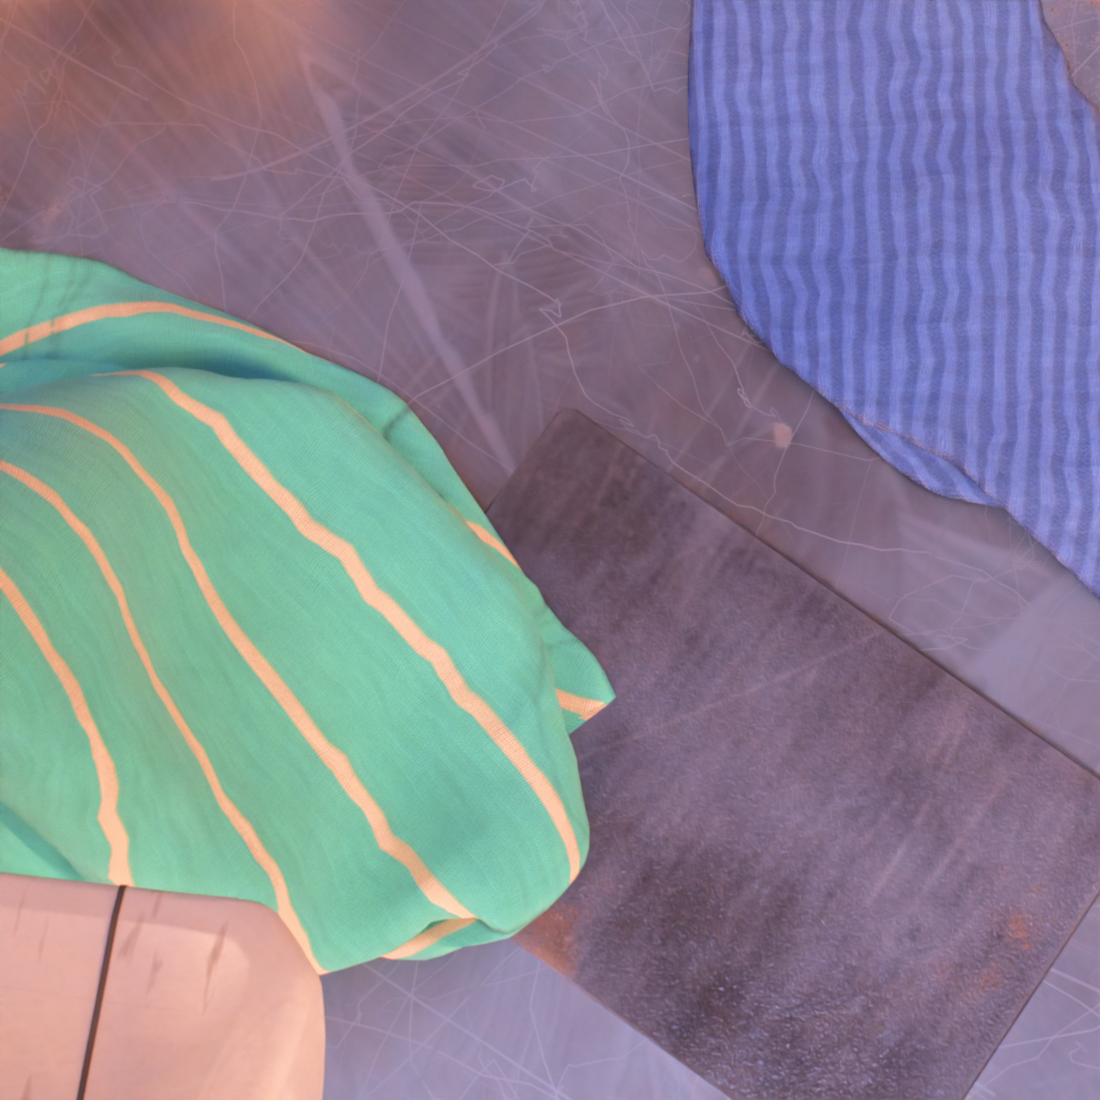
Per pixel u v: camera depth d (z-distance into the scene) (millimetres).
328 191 607
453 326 603
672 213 609
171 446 547
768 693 586
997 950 578
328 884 551
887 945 578
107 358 585
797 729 585
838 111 609
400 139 610
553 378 602
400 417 590
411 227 606
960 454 594
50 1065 351
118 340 585
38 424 520
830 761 584
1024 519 593
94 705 493
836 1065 573
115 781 498
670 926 577
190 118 609
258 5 614
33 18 611
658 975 575
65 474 510
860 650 588
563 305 605
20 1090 348
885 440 598
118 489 522
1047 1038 581
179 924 368
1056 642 596
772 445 601
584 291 605
